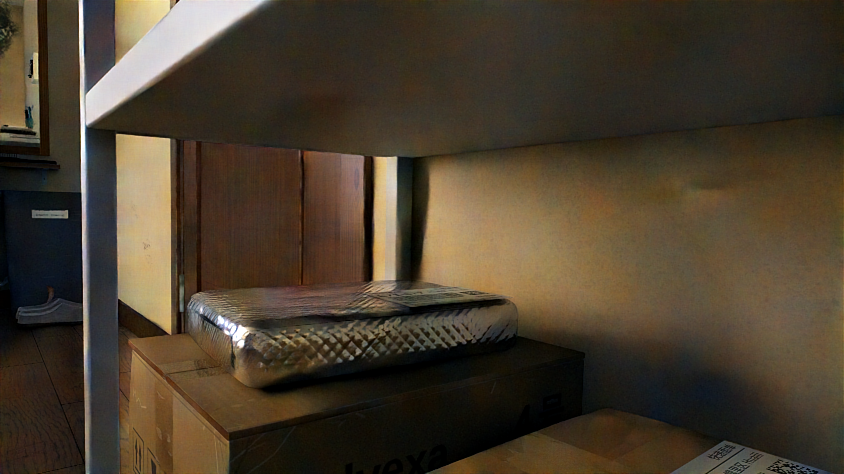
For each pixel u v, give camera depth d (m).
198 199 1.438
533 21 0.193
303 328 0.361
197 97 0.341
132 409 0.475
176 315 1.553
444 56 0.239
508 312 0.457
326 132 0.485
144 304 1.916
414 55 0.239
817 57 0.229
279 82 0.295
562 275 0.536
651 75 0.264
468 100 0.333
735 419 0.415
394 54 0.238
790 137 0.383
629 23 0.193
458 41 0.218
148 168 1.833
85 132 0.491
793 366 0.385
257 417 0.312
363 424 0.342
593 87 0.292
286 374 0.357
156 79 0.298
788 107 0.334
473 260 0.632
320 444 0.325
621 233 0.486
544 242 0.552
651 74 0.262
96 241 0.500
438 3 0.178
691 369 0.440
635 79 0.273
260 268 1.127
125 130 0.499
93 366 0.504
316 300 0.434
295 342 0.357
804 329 0.379
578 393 0.471
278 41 0.222
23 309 2.139
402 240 0.704
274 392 0.355
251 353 0.343
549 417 0.450
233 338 0.356
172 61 0.269
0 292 2.419
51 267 2.264
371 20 0.196
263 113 0.394
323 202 0.905
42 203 2.224
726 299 0.418
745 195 0.407
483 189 0.618
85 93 0.489
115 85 0.381
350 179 0.811
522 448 0.327
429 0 0.176
